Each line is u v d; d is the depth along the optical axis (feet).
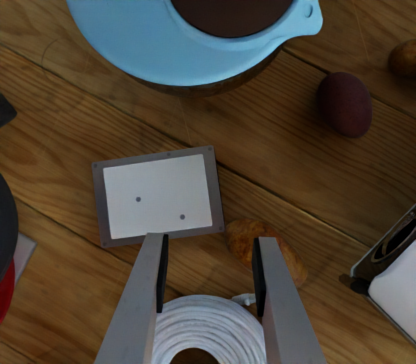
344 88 1.774
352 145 1.949
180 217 1.893
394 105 1.950
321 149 1.956
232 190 1.970
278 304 0.532
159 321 1.775
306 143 1.962
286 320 0.509
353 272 1.879
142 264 0.588
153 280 0.560
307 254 1.933
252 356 1.742
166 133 2.008
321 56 1.981
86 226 2.002
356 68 1.968
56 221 2.019
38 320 1.990
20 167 2.037
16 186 2.033
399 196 1.924
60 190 2.019
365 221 1.927
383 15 1.974
